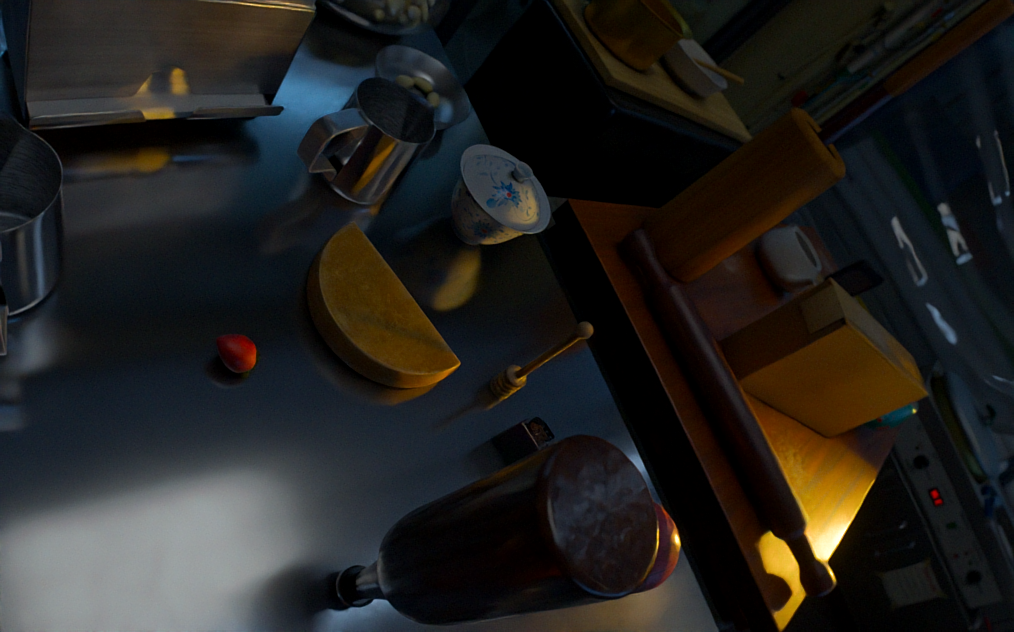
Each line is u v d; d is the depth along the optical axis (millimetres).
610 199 1074
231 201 394
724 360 624
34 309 273
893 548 1861
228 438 313
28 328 267
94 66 301
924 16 1667
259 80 403
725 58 2005
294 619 285
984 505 1663
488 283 525
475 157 497
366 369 381
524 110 899
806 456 748
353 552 326
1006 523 1943
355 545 329
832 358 650
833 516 717
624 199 1094
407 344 395
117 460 268
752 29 1886
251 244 388
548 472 169
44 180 267
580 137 832
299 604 291
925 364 2294
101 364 286
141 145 366
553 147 865
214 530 283
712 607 588
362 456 363
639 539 177
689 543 614
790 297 1031
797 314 656
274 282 385
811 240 1372
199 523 280
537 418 408
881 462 944
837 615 2124
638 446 649
